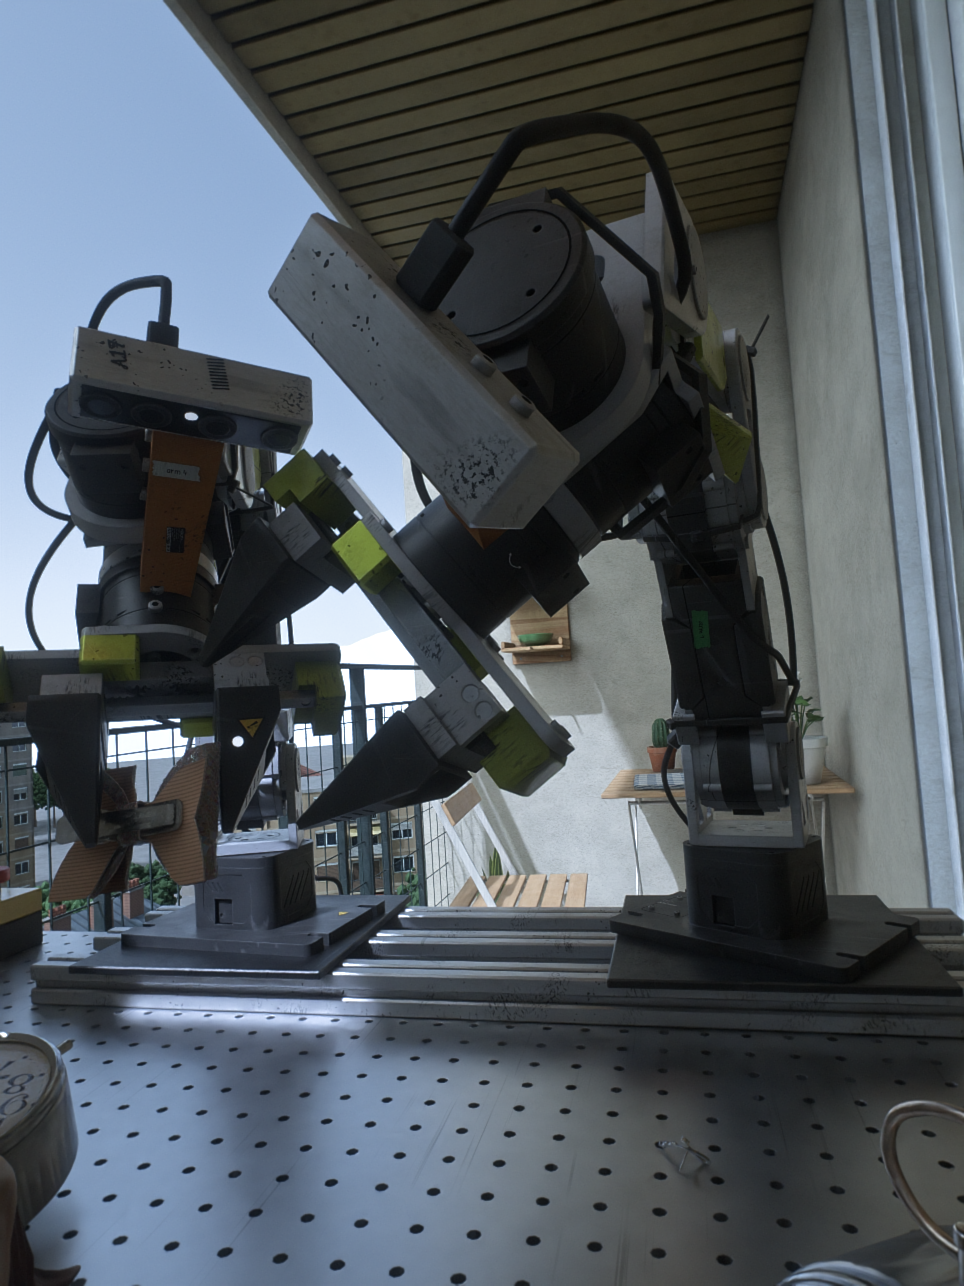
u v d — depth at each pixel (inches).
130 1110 18.16
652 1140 15.73
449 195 93.82
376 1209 14.15
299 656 15.21
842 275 67.52
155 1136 17.00
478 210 7.48
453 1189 14.58
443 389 7.35
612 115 8.31
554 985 21.39
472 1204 14.12
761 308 103.15
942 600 55.42
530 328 8.94
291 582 12.96
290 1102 18.08
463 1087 18.28
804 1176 14.33
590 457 10.87
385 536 11.93
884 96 56.68
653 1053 19.36
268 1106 17.96
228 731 13.09
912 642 56.13
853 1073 17.83
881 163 58.17
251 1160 15.89
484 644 11.80
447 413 7.35
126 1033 22.49
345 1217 13.98
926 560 55.07
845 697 81.61
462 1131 16.60
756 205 99.64
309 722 15.73
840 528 77.16
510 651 102.72
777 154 90.01
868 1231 12.84
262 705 13.49
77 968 24.08
